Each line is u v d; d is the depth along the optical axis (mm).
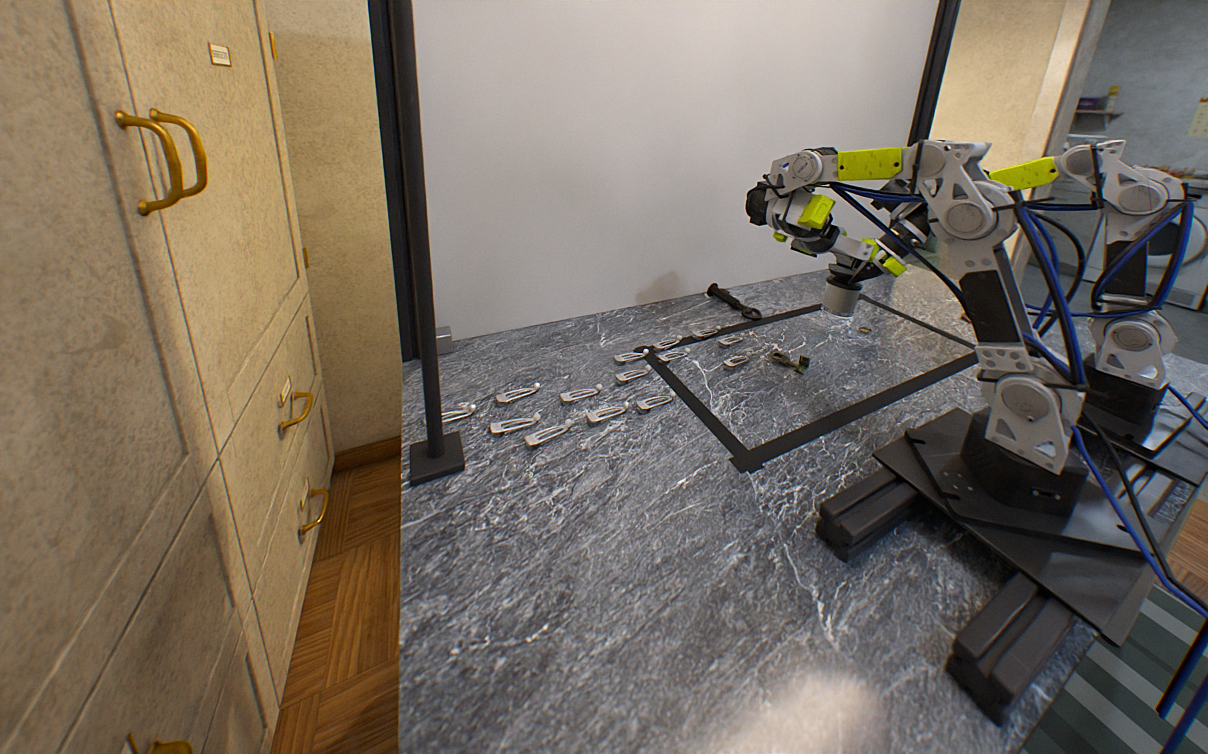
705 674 344
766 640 368
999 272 449
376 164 1165
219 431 609
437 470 502
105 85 435
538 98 751
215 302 638
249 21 856
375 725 798
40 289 352
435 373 493
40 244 355
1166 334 571
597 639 362
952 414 602
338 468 1315
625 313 935
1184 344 2478
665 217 949
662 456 557
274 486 808
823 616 389
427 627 363
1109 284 600
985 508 447
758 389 704
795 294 1089
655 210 932
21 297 335
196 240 598
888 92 1211
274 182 932
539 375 706
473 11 669
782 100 1026
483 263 779
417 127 420
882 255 756
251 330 757
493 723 310
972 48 1801
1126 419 597
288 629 818
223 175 694
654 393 679
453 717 312
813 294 1096
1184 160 3357
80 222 398
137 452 451
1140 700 894
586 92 789
